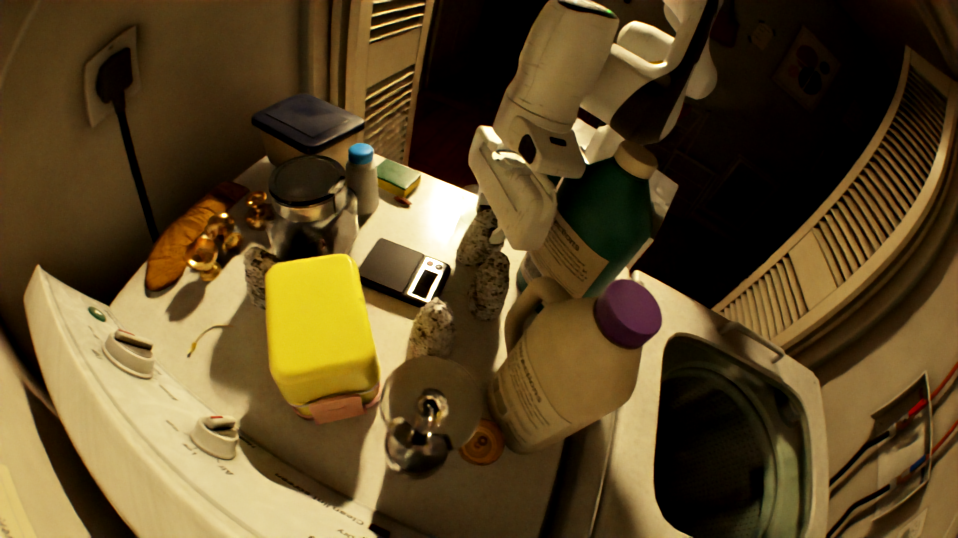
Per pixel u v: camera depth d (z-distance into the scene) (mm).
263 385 351
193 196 531
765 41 1471
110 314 300
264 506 200
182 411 251
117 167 320
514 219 401
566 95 318
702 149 2262
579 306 257
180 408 253
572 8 257
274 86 603
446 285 503
